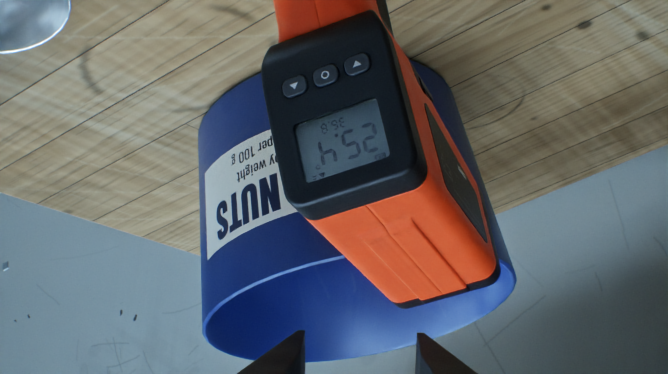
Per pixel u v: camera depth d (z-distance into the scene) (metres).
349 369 0.761
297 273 0.586
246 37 0.476
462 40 0.507
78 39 0.457
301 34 0.335
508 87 0.555
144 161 0.564
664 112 0.610
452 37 0.503
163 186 0.594
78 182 0.573
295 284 0.583
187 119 0.532
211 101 0.520
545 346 0.679
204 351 0.846
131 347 0.895
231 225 0.476
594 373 0.655
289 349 0.217
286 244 0.453
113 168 0.566
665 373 0.630
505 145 0.616
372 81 0.316
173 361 0.863
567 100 0.578
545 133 0.610
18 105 0.496
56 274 0.977
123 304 0.915
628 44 0.535
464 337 0.714
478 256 0.363
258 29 0.472
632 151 0.651
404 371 0.734
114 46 0.466
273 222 0.461
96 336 0.924
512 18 0.497
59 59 0.468
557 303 0.682
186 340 0.861
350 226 0.330
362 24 0.323
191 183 0.596
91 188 0.582
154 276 0.901
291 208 0.459
